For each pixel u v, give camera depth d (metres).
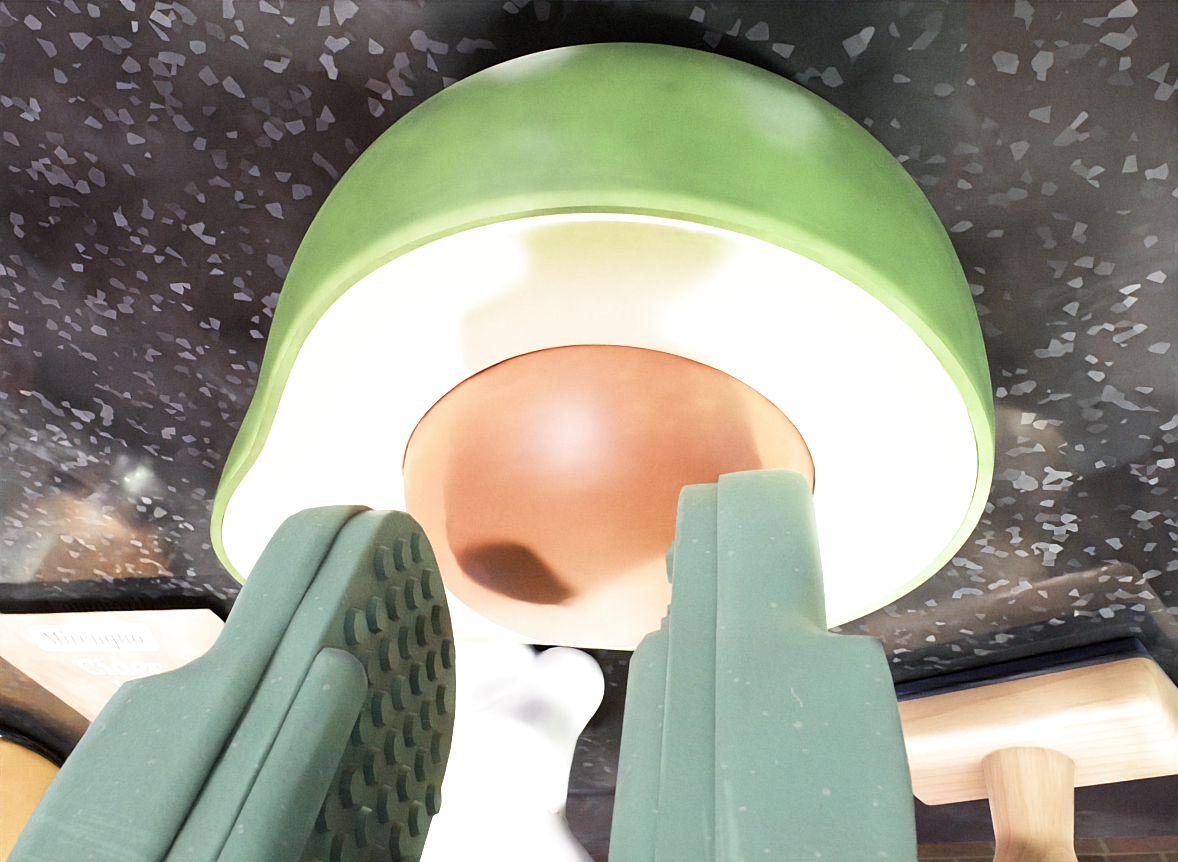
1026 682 0.225
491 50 0.143
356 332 0.117
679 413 0.109
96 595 0.282
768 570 0.079
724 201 0.098
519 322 0.112
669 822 0.061
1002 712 0.225
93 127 0.164
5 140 0.169
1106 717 0.212
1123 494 0.188
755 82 0.111
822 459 0.120
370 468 0.135
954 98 0.137
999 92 0.135
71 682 0.309
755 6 0.132
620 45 0.115
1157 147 0.138
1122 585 0.207
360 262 0.110
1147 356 0.164
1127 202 0.144
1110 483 0.186
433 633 0.106
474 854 0.219
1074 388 0.171
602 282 0.105
